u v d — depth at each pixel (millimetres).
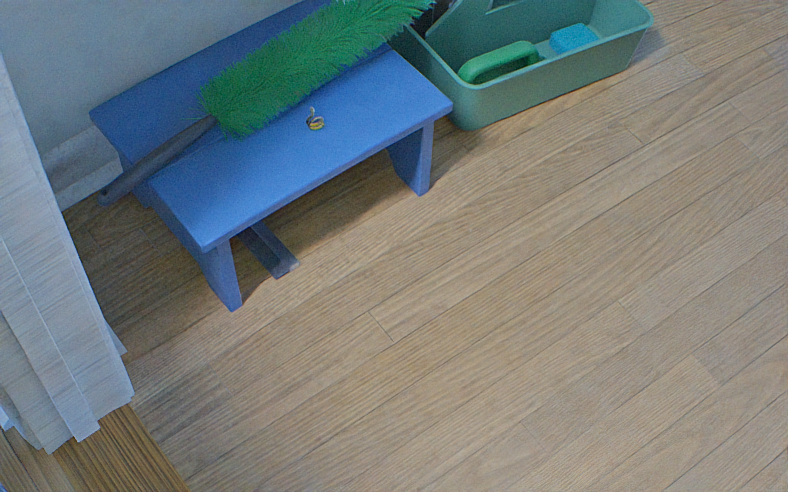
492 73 1333
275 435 1164
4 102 677
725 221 1307
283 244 1248
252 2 1207
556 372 1209
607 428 1185
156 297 1225
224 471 1146
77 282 922
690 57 1425
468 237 1275
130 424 1158
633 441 1180
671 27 1449
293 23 1186
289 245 1260
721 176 1337
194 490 1136
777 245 1298
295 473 1149
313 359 1202
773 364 1228
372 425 1174
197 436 1160
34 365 964
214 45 1168
